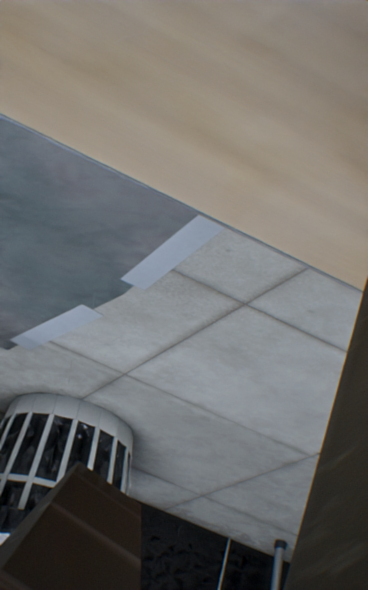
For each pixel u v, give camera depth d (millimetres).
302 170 253
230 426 2728
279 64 227
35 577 143
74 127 260
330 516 86
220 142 252
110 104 250
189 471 3024
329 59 222
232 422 2707
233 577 3346
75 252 2229
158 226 2082
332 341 2278
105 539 153
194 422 2758
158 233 2101
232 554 3365
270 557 3408
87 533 152
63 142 266
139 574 154
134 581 153
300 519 3120
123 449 2845
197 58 231
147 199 2019
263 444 2769
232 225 277
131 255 2188
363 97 229
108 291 2325
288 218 269
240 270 2141
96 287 2323
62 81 247
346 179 252
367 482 85
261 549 3396
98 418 2796
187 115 247
